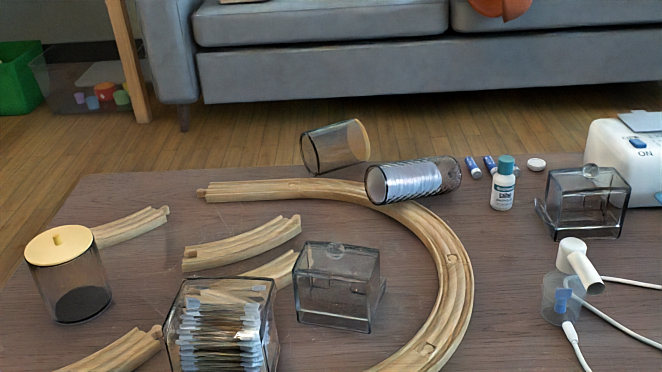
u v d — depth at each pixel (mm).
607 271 704
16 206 1707
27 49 2412
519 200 844
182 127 2061
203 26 1812
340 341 632
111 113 2255
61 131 2139
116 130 2120
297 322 660
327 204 864
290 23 1806
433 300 678
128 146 2003
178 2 1786
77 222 860
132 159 1919
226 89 1937
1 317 695
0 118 2275
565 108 2065
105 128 2140
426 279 710
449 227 778
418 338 617
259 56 1877
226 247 768
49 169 1892
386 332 639
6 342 659
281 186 892
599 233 768
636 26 1863
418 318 655
